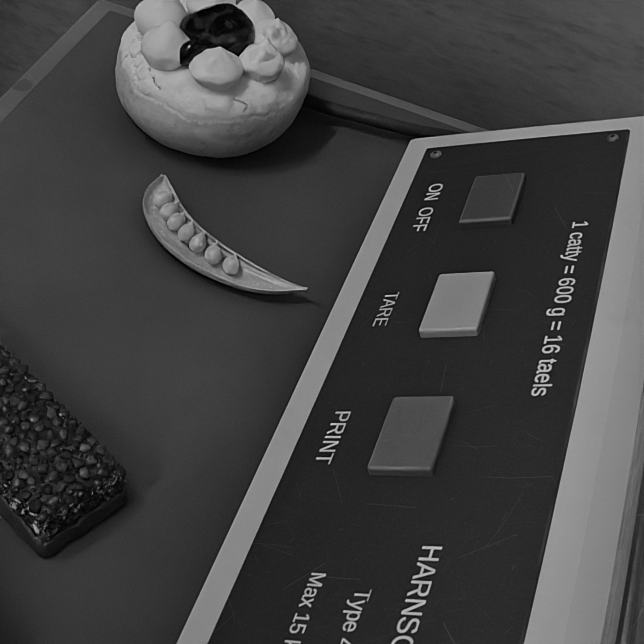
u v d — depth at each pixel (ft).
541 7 1.758
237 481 1.265
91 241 1.487
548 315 1.182
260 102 1.569
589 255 1.241
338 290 1.508
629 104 1.816
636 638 0.833
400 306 1.273
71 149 1.609
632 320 1.148
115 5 1.904
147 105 1.572
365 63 1.923
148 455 1.267
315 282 1.511
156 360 1.366
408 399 1.131
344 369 1.216
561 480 1.004
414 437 1.085
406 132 1.744
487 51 1.837
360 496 1.060
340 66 1.942
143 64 1.567
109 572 1.155
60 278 1.430
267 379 1.378
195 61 1.532
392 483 1.060
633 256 1.222
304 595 0.983
